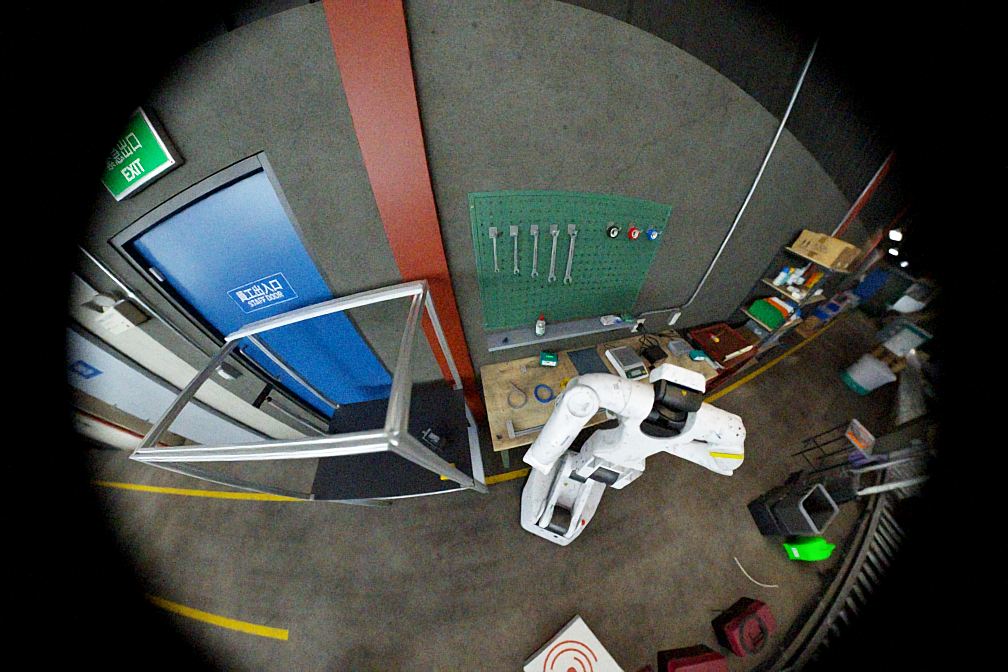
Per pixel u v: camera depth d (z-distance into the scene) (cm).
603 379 46.2
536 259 77.7
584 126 47.8
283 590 70.1
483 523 123.5
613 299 108.0
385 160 43.4
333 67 24.1
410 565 99.6
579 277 92.2
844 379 165.1
